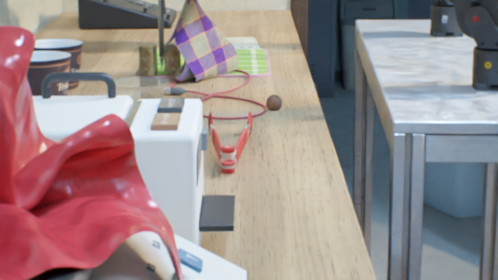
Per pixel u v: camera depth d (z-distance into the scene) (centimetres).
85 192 74.0
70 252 62.4
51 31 231.9
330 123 522.8
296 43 213.1
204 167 123.9
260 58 193.8
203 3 266.5
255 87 169.8
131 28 233.9
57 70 155.3
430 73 168.5
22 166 73.1
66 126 88.3
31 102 74.4
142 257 72.2
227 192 114.2
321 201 110.8
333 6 570.2
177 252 71.6
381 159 456.7
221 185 116.7
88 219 66.7
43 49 165.1
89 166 73.8
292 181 118.0
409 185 139.0
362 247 97.1
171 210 88.1
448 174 378.1
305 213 106.9
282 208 108.6
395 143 137.1
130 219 65.8
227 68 178.5
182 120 92.0
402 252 140.6
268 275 90.6
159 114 91.9
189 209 88.0
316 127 142.9
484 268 237.5
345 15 592.6
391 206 139.2
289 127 143.0
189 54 173.3
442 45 195.5
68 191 73.6
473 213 378.6
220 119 148.0
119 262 69.4
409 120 136.8
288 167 123.6
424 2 626.4
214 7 266.7
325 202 110.4
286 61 192.9
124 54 201.7
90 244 63.8
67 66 157.1
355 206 235.6
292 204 109.9
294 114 150.7
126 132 71.6
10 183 66.5
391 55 185.3
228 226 91.5
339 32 610.9
